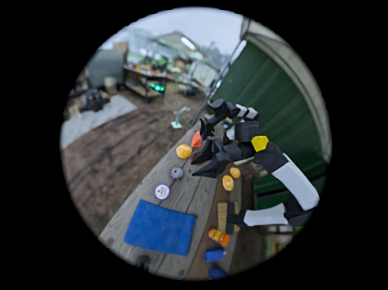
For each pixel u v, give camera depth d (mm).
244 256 509
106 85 1065
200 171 191
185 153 469
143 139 1146
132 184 720
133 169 824
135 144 1027
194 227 265
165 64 1700
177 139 1503
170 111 2006
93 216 279
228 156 151
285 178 115
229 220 314
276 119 863
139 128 1226
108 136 845
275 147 131
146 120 1412
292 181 103
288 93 573
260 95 800
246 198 1342
